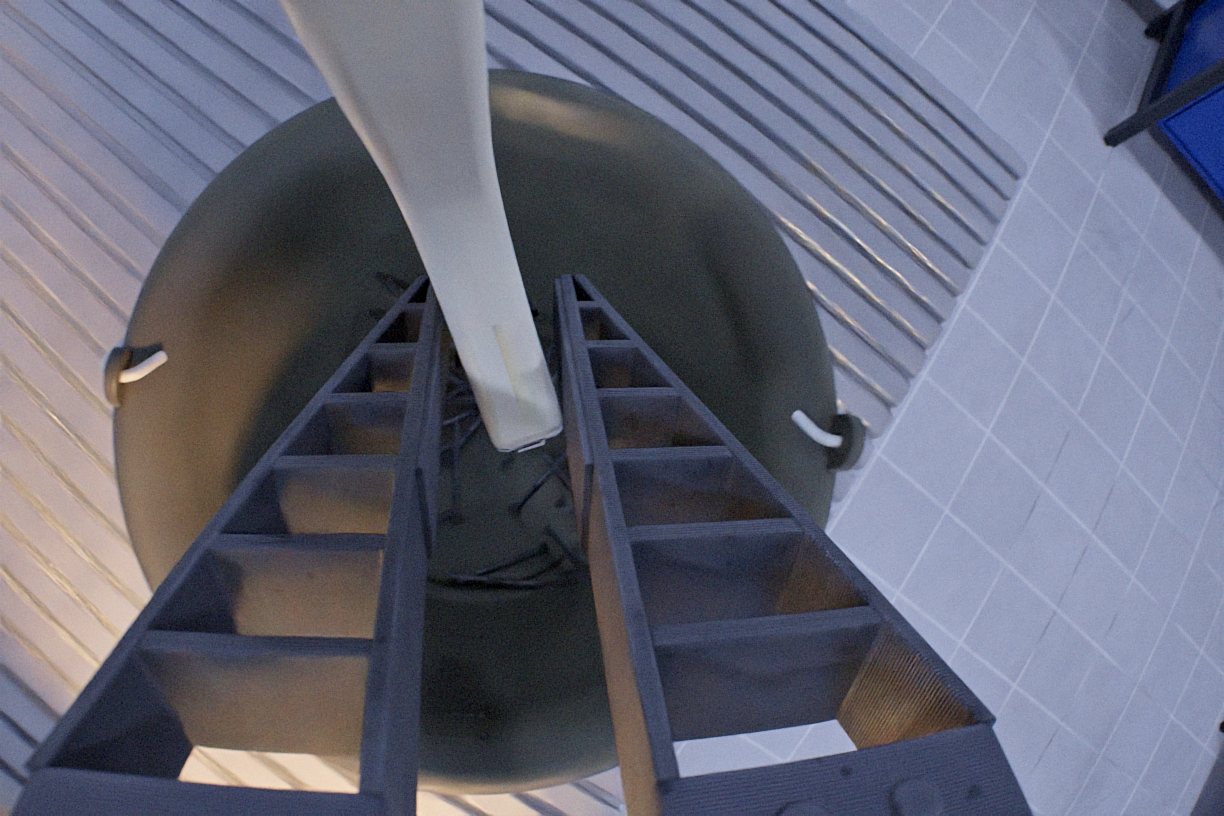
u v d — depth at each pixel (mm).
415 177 71
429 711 318
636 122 335
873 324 606
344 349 486
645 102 595
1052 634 1532
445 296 97
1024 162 663
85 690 53
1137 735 1554
